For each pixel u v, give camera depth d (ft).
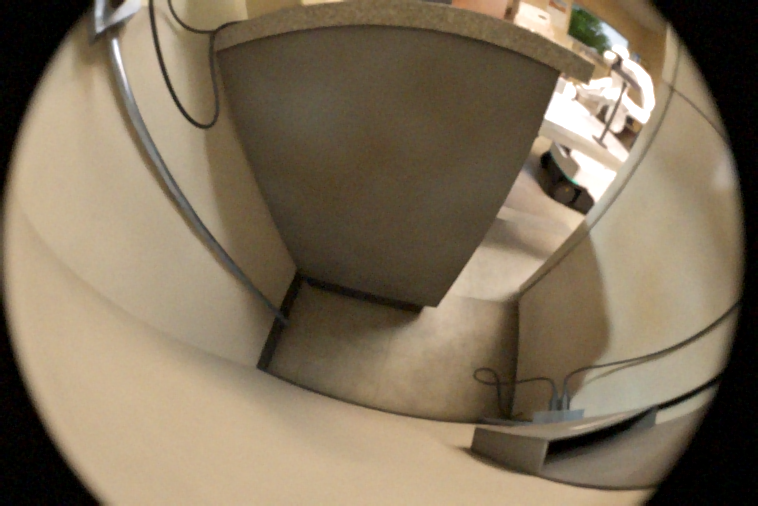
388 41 0.743
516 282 3.308
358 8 0.606
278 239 2.418
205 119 1.061
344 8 0.611
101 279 0.577
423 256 1.975
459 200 1.388
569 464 0.273
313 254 2.460
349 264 2.427
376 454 0.522
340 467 0.358
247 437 0.342
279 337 2.820
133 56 0.369
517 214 3.158
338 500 0.207
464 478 0.354
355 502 0.211
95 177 0.463
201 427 0.269
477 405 2.318
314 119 1.170
